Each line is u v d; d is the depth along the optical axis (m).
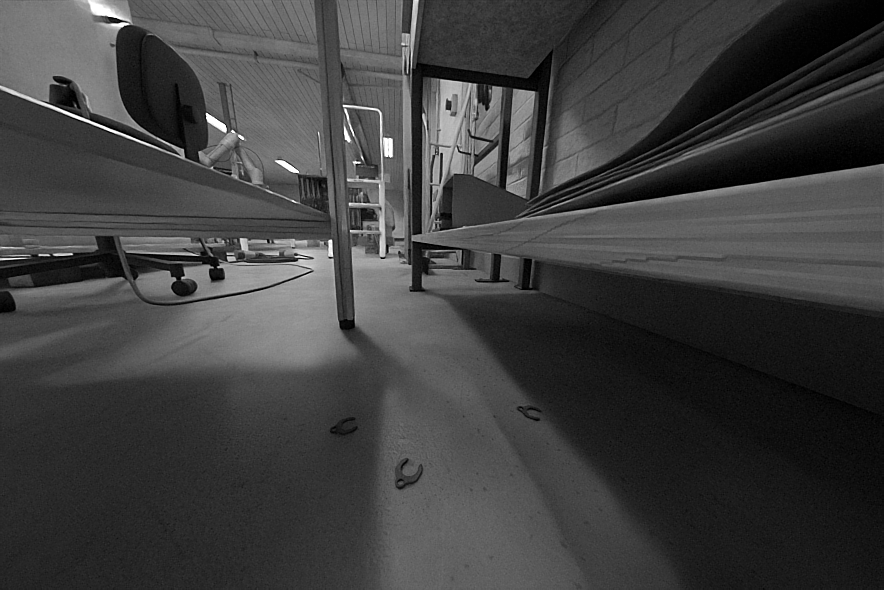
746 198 0.051
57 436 0.256
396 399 0.326
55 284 0.979
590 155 0.769
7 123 0.079
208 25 3.244
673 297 0.547
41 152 0.102
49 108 0.089
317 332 0.549
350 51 3.606
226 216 0.437
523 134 1.155
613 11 0.680
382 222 2.619
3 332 0.514
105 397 0.318
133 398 0.318
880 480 0.226
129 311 0.668
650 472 0.230
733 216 0.053
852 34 0.106
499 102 1.402
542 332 0.576
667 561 0.166
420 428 0.277
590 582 0.155
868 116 0.086
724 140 0.106
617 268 0.081
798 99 0.088
